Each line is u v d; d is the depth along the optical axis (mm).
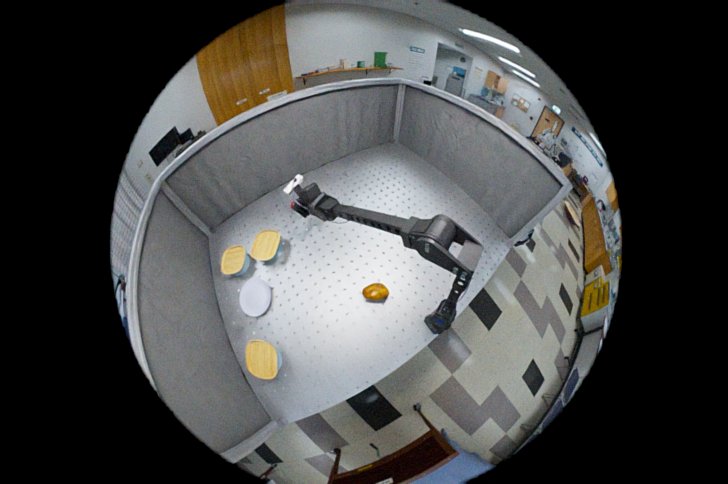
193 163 552
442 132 970
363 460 754
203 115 1033
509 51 820
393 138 1352
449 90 3620
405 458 470
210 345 472
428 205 1026
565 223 2200
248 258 843
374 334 690
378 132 1233
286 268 826
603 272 948
